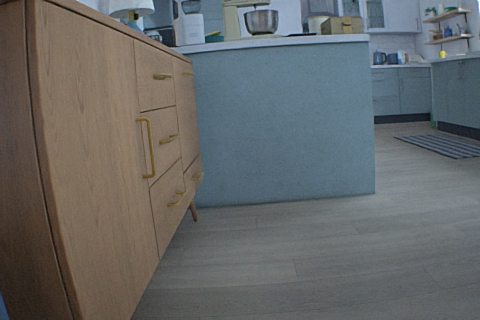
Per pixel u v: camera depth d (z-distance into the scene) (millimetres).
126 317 694
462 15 4168
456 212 1651
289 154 2096
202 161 2118
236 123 2076
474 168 2426
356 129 2060
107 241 654
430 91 5377
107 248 650
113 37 753
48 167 476
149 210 946
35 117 464
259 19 2012
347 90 2025
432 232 1470
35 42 447
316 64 2007
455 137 3845
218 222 1895
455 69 3678
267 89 2039
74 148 556
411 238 1446
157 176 1055
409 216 1693
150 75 1049
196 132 1867
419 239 1423
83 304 524
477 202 1739
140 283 810
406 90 5391
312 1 5531
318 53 1996
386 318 944
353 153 2084
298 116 2059
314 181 2118
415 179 2327
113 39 752
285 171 2114
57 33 505
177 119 1414
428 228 1519
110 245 666
